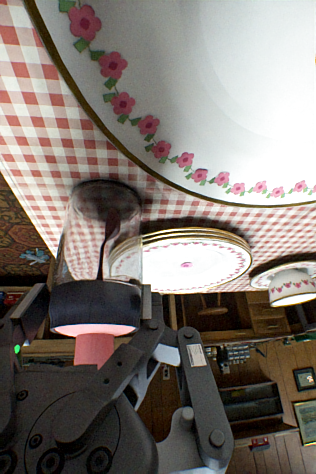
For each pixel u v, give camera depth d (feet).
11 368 0.288
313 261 1.148
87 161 0.571
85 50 0.266
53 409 0.259
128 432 0.242
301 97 0.384
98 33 0.254
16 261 6.457
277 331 6.970
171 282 1.234
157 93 0.328
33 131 0.483
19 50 0.352
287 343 6.883
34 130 0.481
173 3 0.259
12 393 0.257
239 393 7.157
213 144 0.418
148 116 0.353
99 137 0.514
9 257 6.206
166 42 0.283
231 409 7.074
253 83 0.361
